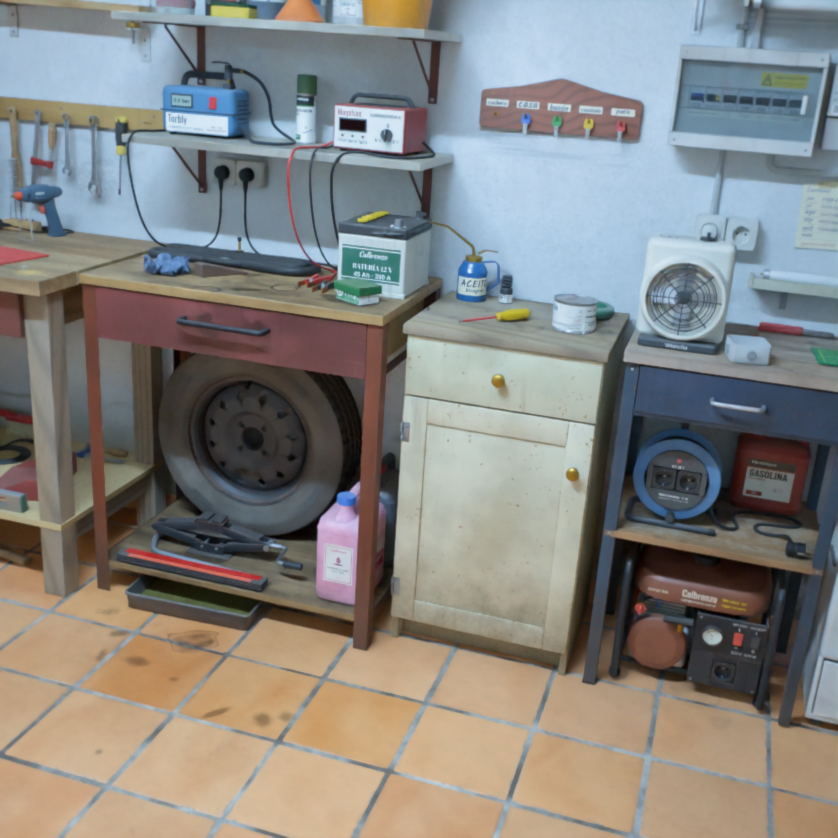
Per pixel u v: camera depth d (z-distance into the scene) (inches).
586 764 87.87
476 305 101.33
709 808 83.60
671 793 85.05
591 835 79.83
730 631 95.16
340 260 97.21
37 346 99.15
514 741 90.21
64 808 79.01
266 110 108.18
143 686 94.39
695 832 80.86
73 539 107.85
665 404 88.25
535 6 96.86
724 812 83.26
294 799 81.54
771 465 97.72
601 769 87.37
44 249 107.97
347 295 94.12
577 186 100.81
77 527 109.74
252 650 101.10
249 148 97.86
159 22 99.21
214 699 93.22
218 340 96.25
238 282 99.03
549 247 103.52
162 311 97.13
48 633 101.66
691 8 92.86
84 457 122.25
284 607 109.27
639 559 100.14
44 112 115.47
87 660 97.74
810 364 86.83
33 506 108.91
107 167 116.03
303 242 111.55
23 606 106.19
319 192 109.20
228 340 95.92
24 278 95.01
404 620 105.78
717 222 96.10
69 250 108.30
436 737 90.06
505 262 105.38
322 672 98.30
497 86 100.19
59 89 114.84
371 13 91.79
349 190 108.11
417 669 99.78
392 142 96.51
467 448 95.24
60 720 89.01
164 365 121.89
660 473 94.80
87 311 99.81
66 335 124.86
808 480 102.81
